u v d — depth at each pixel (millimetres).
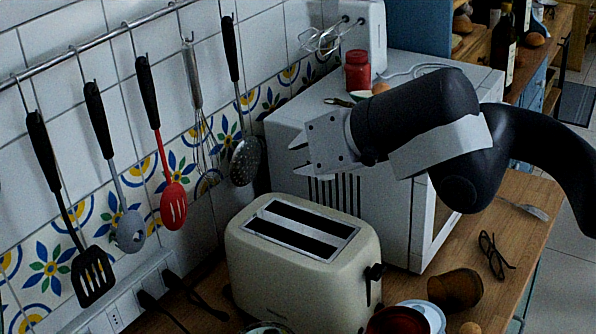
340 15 1183
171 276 1025
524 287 1046
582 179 544
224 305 1072
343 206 1111
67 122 812
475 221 1226
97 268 847
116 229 876
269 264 913
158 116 885
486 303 1020
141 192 981
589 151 544
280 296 936
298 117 1115
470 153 557
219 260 1181
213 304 1076
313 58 1332
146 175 981
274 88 1234
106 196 914
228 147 1155
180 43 966
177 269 1072
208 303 1079
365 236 921
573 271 2213
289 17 1211
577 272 2205
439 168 579
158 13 854
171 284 1029
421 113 563
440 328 898
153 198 1011
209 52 1034
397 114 585
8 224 765
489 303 1019
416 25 1388
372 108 615
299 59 1287
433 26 1362
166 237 1069
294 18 1228
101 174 896
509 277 1070
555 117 3047
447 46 1367
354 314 911
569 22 2646
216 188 1160
